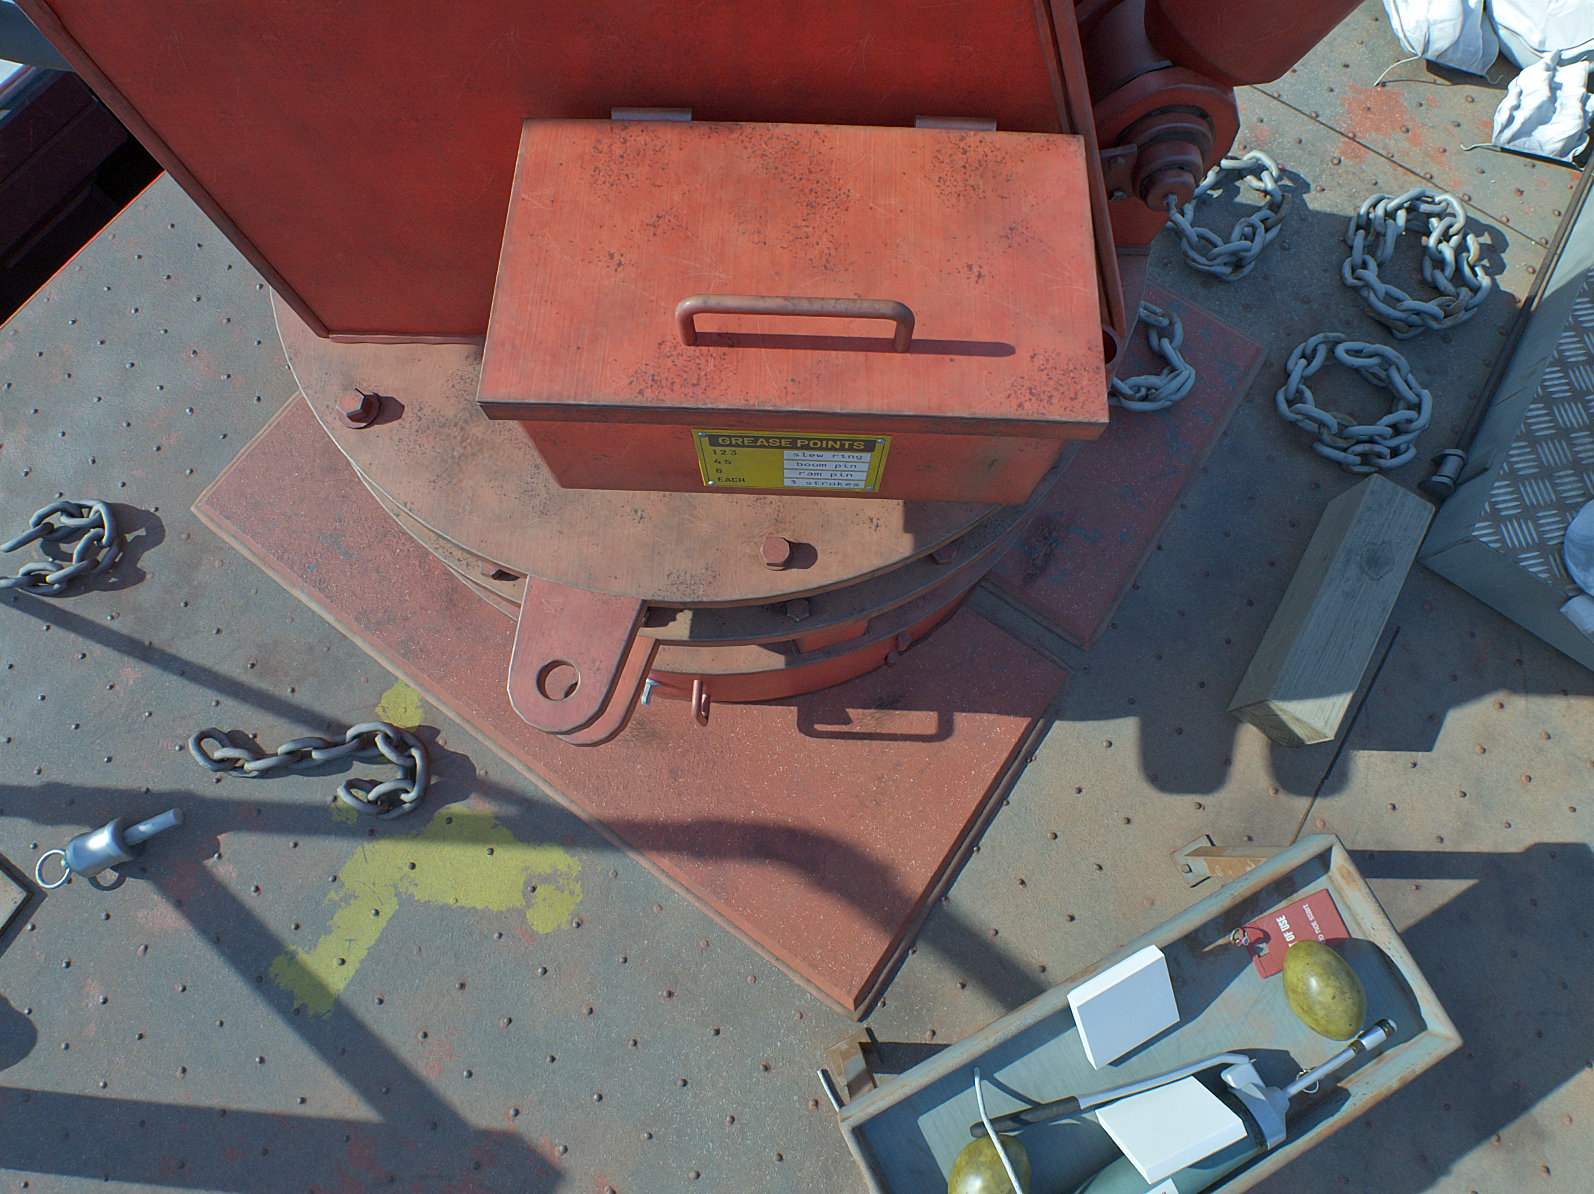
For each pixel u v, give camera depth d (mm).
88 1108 1077
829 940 1125
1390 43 1592
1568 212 1440
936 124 523
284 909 1150
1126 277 832
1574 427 1215
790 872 1149
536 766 1192
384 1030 1108
